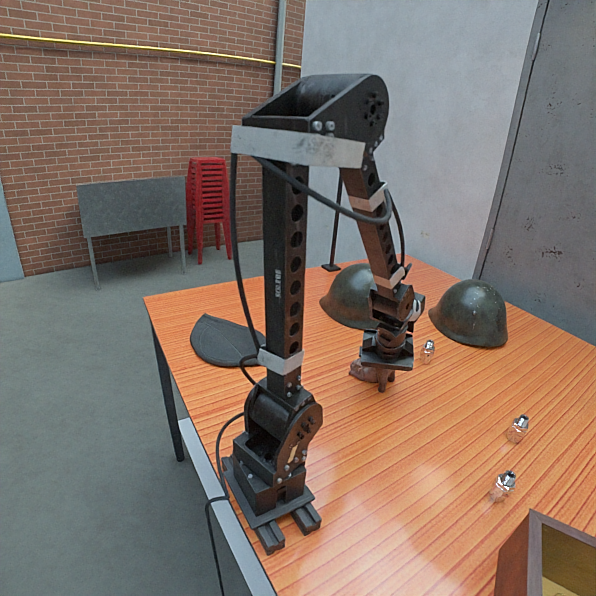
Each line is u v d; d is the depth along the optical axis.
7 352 2.007
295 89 0.335
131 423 1.640
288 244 0.335
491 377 0.861
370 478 0.584
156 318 1.017
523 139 1.205
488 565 0.443
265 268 0.365
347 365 0.882
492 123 1.290
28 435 1.474
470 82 1.319
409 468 0.605
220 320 0.999
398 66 1.597
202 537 1.174
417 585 0.420
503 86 1.212
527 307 1.334
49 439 1.474
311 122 0.265
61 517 1.159
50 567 1.002
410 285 0.605
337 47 1.907
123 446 1.508
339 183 1.299
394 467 0.607
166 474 1.406
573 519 0.504
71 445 1.466
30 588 0.941
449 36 1.336
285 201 0.312
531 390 0.815
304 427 0.442
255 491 0.446
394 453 0.637
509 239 1.347
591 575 0.379
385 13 1.570
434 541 0.478
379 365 0.735
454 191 1.517
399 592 0.412
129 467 1.411
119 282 3.061
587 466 0.602
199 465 1.227
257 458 0.455
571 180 1.097
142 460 1.454
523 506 0.529
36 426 1.529
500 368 0.898
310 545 0.470
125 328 2.402
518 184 1.265
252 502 0.469
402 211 1.800
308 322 1.061
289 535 0.482
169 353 0.871
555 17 1.006
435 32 1.383
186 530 1.191
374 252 0.516
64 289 2.859
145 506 1.257
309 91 0.325
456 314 1.006
